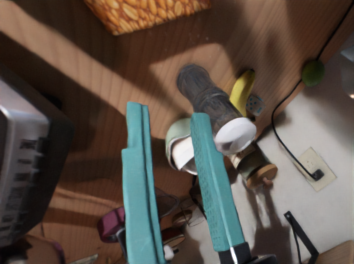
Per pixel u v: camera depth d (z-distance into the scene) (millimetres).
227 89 298
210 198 95
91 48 163
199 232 767
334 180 414
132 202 69
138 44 175
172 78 223
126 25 153
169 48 192
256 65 284
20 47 150
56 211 304
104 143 244
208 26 196
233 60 252
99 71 177
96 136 229
